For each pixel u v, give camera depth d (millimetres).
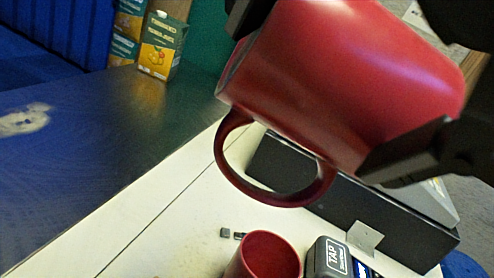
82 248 392
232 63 176
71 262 373
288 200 180
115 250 407
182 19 1095
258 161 638
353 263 494
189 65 1062
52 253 373
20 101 575
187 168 603
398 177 121
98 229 422
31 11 2522
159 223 470
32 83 2172
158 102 771
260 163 638
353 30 124
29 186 435
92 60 2522
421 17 1477
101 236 415
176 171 583
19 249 362
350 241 608
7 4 2604
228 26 130
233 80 132
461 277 1457
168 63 853
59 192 446
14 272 340
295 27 119
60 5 2432
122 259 400
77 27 2454
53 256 370
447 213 558
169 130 687
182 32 826
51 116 574
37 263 357
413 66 133
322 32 121
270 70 125
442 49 1496
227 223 524
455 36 78
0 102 552
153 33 825
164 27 812
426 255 590
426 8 79
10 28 2731
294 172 620
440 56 146
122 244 418
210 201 552
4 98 564
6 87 2028
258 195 175
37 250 369
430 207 565
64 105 616
